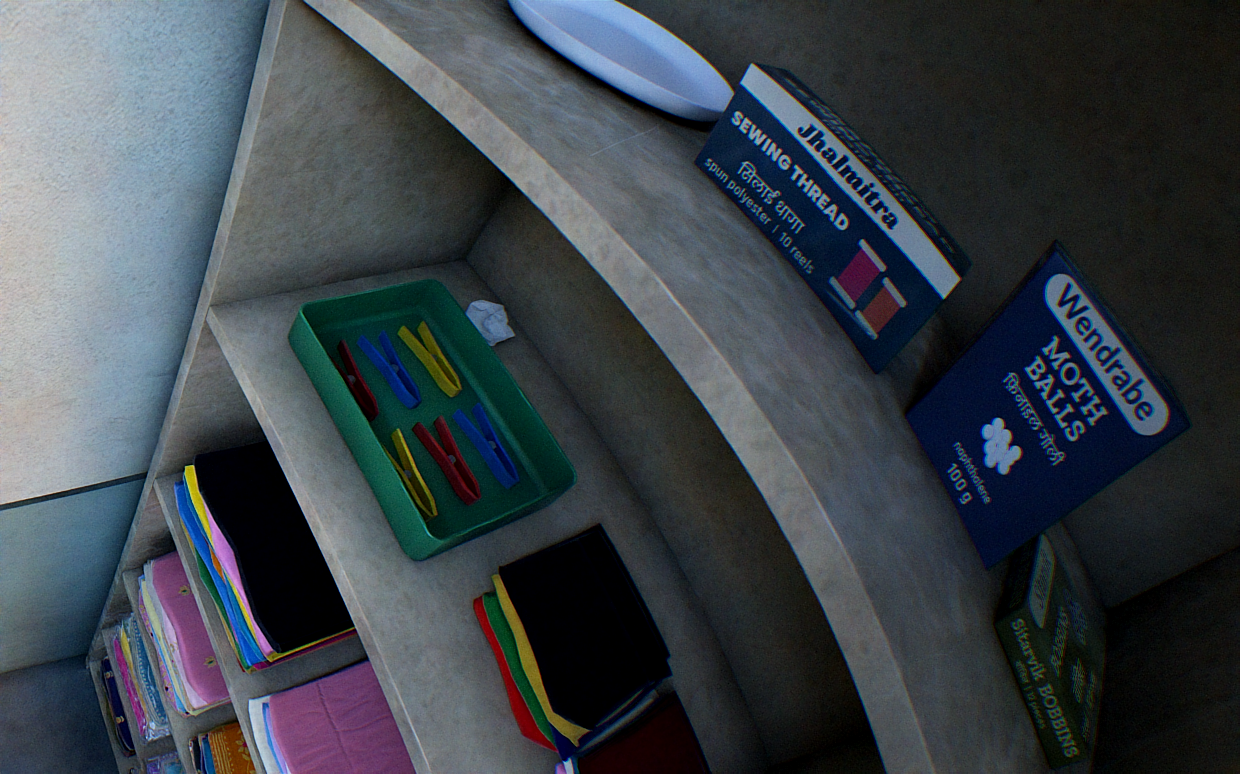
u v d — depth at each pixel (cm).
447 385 49.2
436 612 38.7
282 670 65.6
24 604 124.0
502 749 32.3
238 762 77.9
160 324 64.6
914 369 13.8
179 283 60.4
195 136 47.6
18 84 41.4
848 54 19.0
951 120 12.8
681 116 23.6
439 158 48.6
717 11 28.0
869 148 14.3
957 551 8.5
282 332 54.8
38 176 47.6
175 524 77.6
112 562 116.0
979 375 8.6
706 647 33.5
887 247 12.6
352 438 46.1
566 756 29.1
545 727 31.1
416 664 36.7
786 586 27.8
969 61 10.5
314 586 61.2
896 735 6.8
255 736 60.9
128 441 81.6
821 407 13.2
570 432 47.0
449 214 54.6
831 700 21.9
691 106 22.5
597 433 46.7
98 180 49.1
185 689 86.4
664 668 29.5
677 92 25.5
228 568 63.9
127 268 57.3
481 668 35.9
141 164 48.7
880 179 12.6
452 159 49.0
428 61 26.0
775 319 15.8
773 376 14.2
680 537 38.2
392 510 42.2
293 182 47.5
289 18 36.4
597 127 23.2
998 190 10.5
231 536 65.0
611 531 40.9
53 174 47.7
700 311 16.1
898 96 16.2
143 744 121.4
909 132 16.0
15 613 127.5
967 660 6.2
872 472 11.4
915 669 7.1
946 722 5.6
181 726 91.3
